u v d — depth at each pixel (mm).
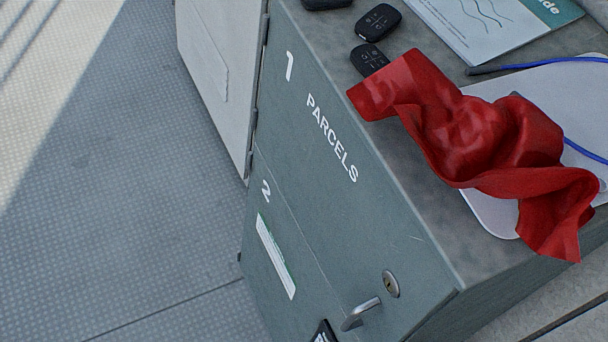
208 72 1538
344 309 794
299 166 778
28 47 1784
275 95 777
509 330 1104
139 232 1494
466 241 508
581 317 914
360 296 723
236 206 1580
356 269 706
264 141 889
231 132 1514
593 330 899
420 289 568
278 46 711
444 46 647
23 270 1394
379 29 627
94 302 1376
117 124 1673
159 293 1412
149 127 1684
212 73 1491
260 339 1386
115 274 1422
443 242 504
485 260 500
